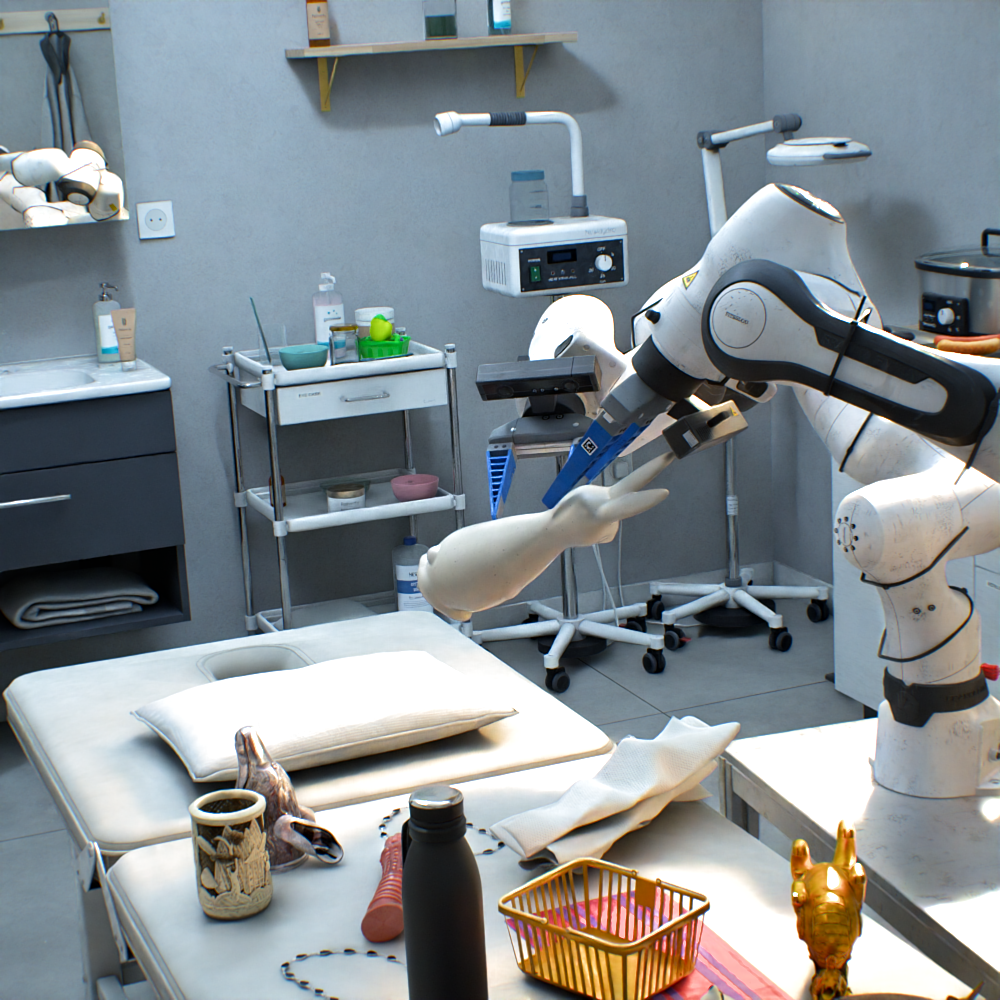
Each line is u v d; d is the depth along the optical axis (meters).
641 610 4.998
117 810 2.447
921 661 2.367
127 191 4.549
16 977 3.385
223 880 2.100
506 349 4.980
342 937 2.055
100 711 2.802
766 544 5.381
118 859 2.379
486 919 2.078
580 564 5.180
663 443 5.200
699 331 1.716
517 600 5.131
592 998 1.876
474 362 4.955
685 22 4.986
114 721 2.756
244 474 4.788
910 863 2.210
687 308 1.718
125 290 4.592
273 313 4.736
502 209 4.902
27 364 4.509
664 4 4.955
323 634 3.104
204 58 4.555
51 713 2.821
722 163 5.103
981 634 3.742
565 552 4.807
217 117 4.593
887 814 2.347
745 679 4.688
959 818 2.324
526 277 4.531
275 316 4.739
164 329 4.645
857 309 1.651
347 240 4.769
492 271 4.626
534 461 5.071
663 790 2.238
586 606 5.199
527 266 4.526
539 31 4.846
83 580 4.468
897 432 2.399
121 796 2.487
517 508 5.079
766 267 1.593
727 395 2.505
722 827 2.296
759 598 5.055
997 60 4.200
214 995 1.962
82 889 2.905
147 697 2.846
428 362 4.473
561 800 2.201
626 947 1.819
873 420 2.406
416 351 4.643
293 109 4.656
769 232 1.674
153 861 2.287
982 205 4.317
